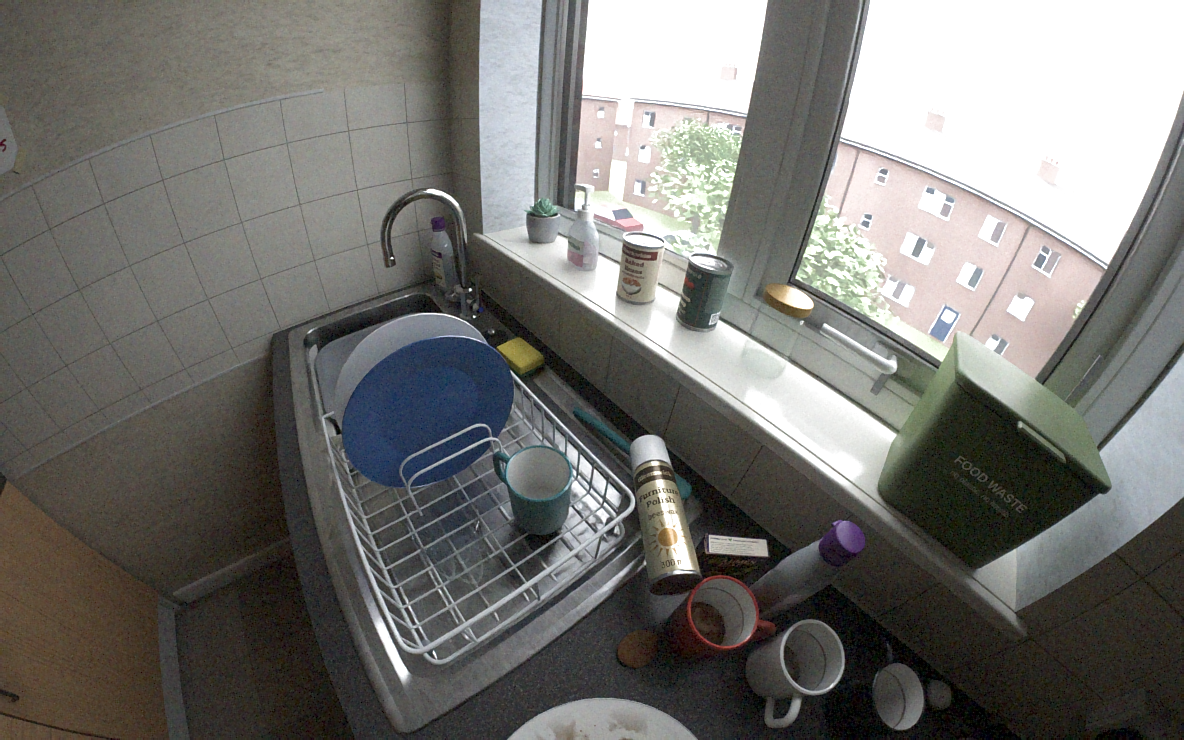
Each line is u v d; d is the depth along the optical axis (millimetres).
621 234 741
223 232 563
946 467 260
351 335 820
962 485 248
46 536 305
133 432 536
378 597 285
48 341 301
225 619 808
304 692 727
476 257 956
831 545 272
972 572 248
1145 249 115
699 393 484
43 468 325
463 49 634
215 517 813
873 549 350
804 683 289
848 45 296
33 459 298
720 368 507
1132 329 141
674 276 671
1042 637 168
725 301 603
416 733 250
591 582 416
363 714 251
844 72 319
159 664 501
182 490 697
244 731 551
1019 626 186
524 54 654
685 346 543
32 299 248
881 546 340
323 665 818
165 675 519
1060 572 168
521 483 472
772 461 445
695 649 308
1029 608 186
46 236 241
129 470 546
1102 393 180
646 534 383
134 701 331
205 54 343
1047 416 191
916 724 187
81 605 332
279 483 963
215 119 431
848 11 272
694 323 574
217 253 573
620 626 375
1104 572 119
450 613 366
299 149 599
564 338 745
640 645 347
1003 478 211
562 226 877
